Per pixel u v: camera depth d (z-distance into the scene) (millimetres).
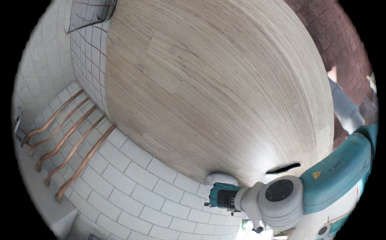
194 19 94
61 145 185
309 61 68
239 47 102
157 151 400
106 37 132
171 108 208
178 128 244
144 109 243
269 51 90
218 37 102
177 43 122
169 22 103
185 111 201
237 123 178
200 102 176
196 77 149
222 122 188
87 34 129
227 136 208
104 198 239
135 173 382
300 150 159
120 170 349
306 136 133
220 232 387
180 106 197
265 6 54
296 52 73
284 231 551
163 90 185
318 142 124
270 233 524
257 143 192
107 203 234
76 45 162
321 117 97
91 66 207
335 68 322
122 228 198
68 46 165
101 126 379
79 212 115
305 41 56
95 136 341
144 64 159
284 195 61
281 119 139
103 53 163
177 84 167
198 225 374
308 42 55
